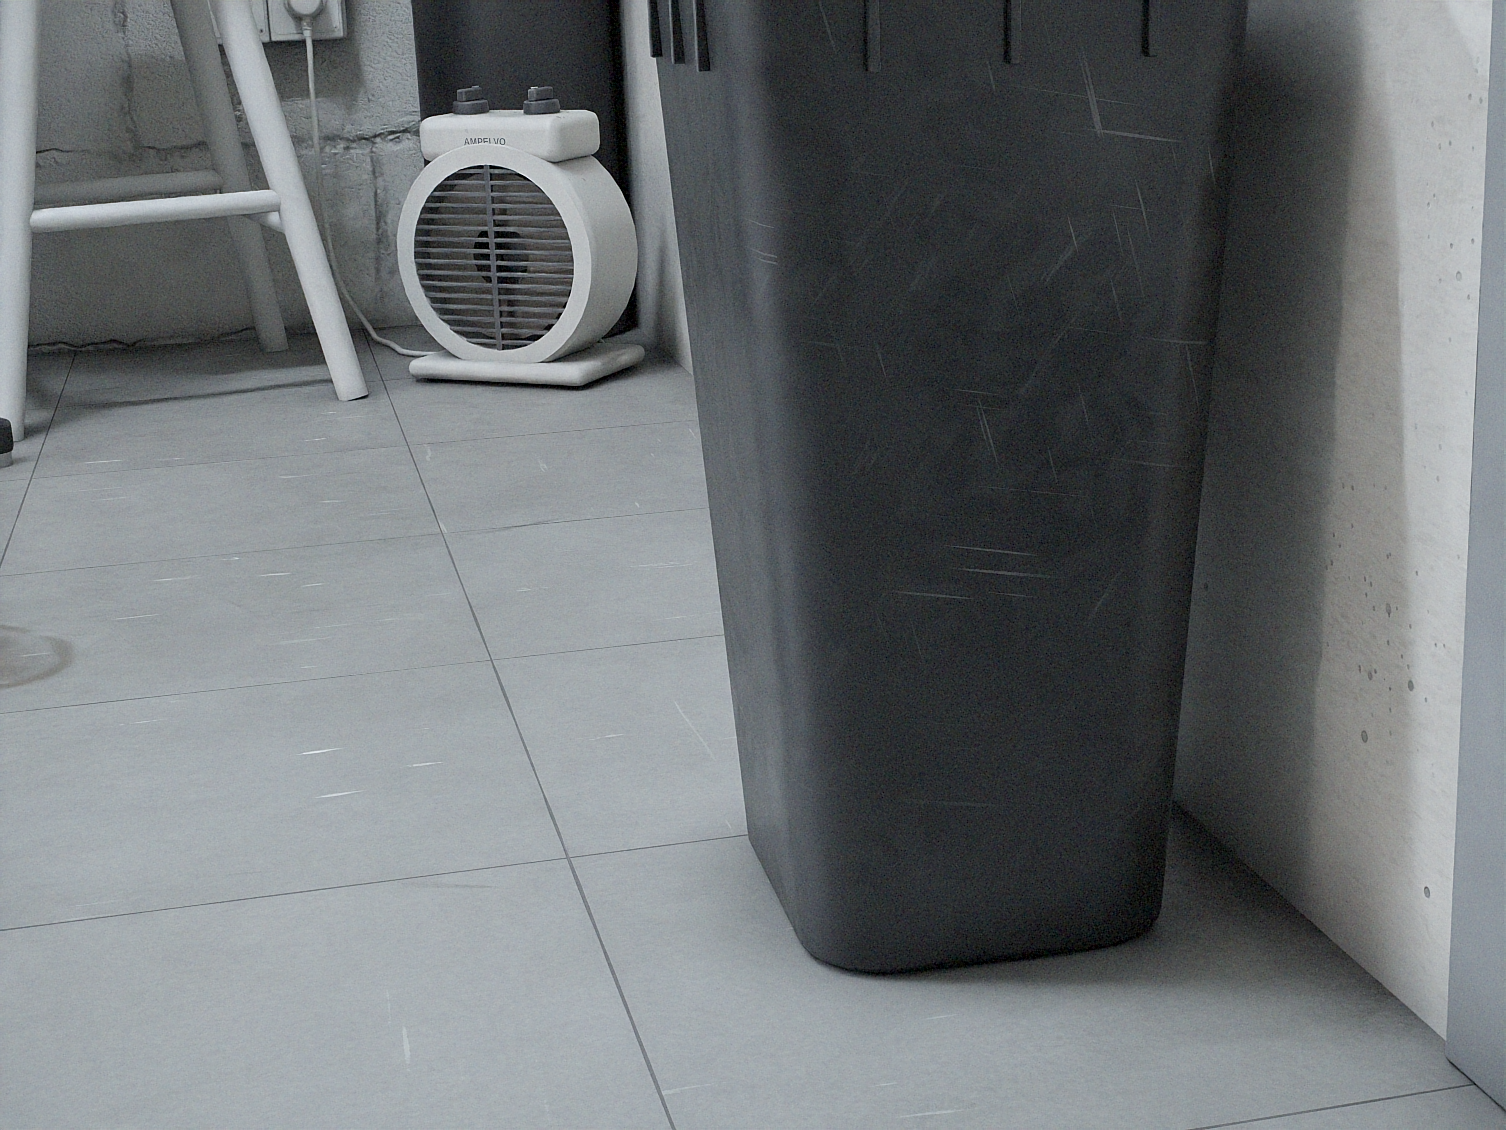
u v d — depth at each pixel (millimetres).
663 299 2209
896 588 825
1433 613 791
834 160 771
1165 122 790
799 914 896
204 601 1432
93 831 1062
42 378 2224
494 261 2064
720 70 786
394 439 1880
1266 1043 816
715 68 793
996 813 863
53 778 1133
